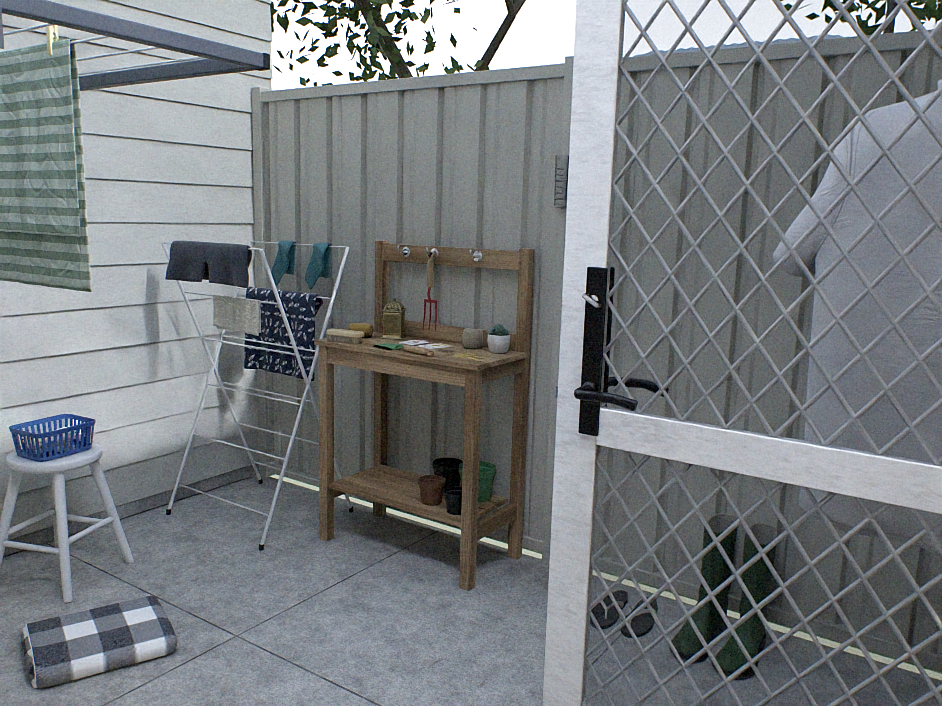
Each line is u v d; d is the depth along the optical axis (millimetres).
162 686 2123
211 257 2950
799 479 1072
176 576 2758
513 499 2940
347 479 3096
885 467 1009
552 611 1327
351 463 3487
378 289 3186
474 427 2611
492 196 2899
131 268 3158
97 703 2042
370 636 2404
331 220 3396
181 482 3471
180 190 3299
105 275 3069
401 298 3233
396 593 2681
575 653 1311
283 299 3279
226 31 3393
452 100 2946
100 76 1583
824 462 1051
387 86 3095
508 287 2909
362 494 2948
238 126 3500
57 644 2171
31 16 1023
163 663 2230
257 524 3233
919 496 992
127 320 3168
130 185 3111
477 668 2251
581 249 1212
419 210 3096
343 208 3322
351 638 2390
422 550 3029
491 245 2929
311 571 2826
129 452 3243
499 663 2279
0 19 984
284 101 3439
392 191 3161
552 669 1342
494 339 2767
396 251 3118
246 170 3564
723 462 1128
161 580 2725
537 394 2896
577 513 1275
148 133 3140
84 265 1342
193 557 2911
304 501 3504
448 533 3337
